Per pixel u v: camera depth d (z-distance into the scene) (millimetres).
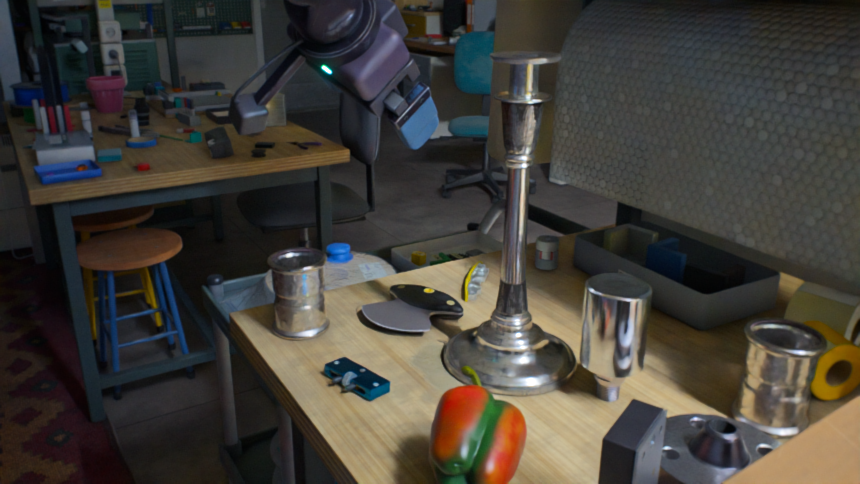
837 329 723
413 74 599
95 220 2531
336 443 627
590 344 658
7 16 3001
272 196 2723
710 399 691
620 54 793
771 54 650
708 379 724
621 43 795
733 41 685
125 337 2704
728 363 753
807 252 640
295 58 568
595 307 644
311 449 874
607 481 473
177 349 2618
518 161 668
